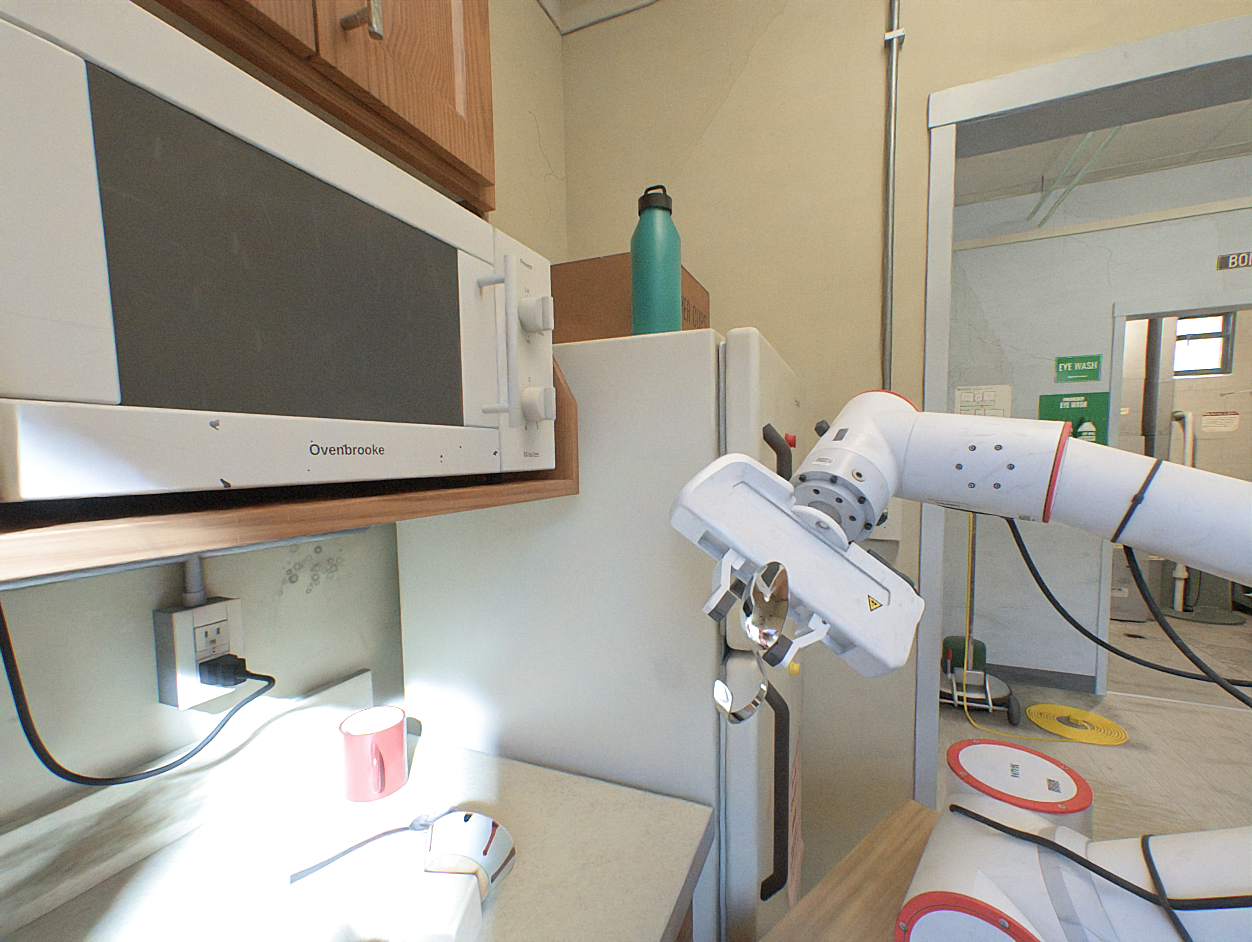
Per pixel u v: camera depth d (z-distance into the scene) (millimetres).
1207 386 4412
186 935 515
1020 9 1076
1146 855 357
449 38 631
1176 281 2704
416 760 795
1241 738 2503
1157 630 3963
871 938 581
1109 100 1060
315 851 616
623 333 954
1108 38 1029
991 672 3130
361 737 686
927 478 436
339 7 493
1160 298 2720
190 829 654
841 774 1316
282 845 627
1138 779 2196
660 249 760
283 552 771
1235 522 398
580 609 769
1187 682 3091
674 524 420
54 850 548
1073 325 2869
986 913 375
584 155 1452
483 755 806
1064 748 2419
